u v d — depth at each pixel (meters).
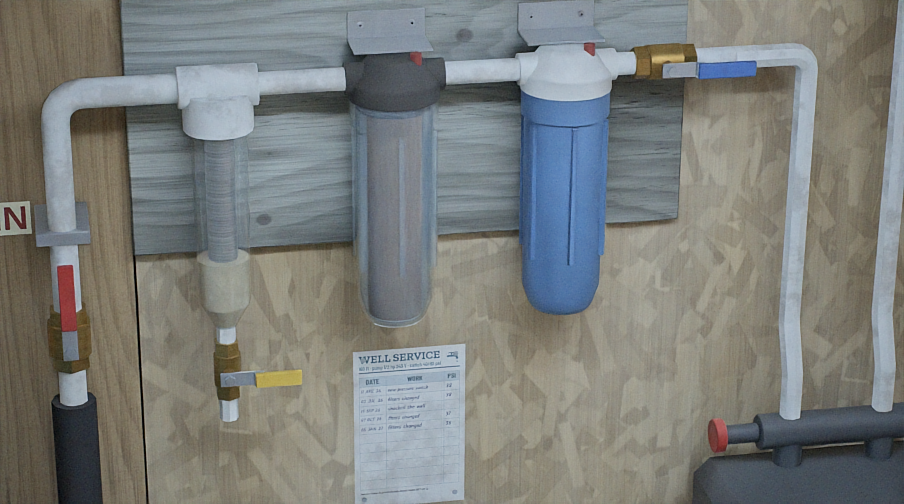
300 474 2.731
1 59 2.459
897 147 2.616
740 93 2.646
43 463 2.658
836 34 2.640
